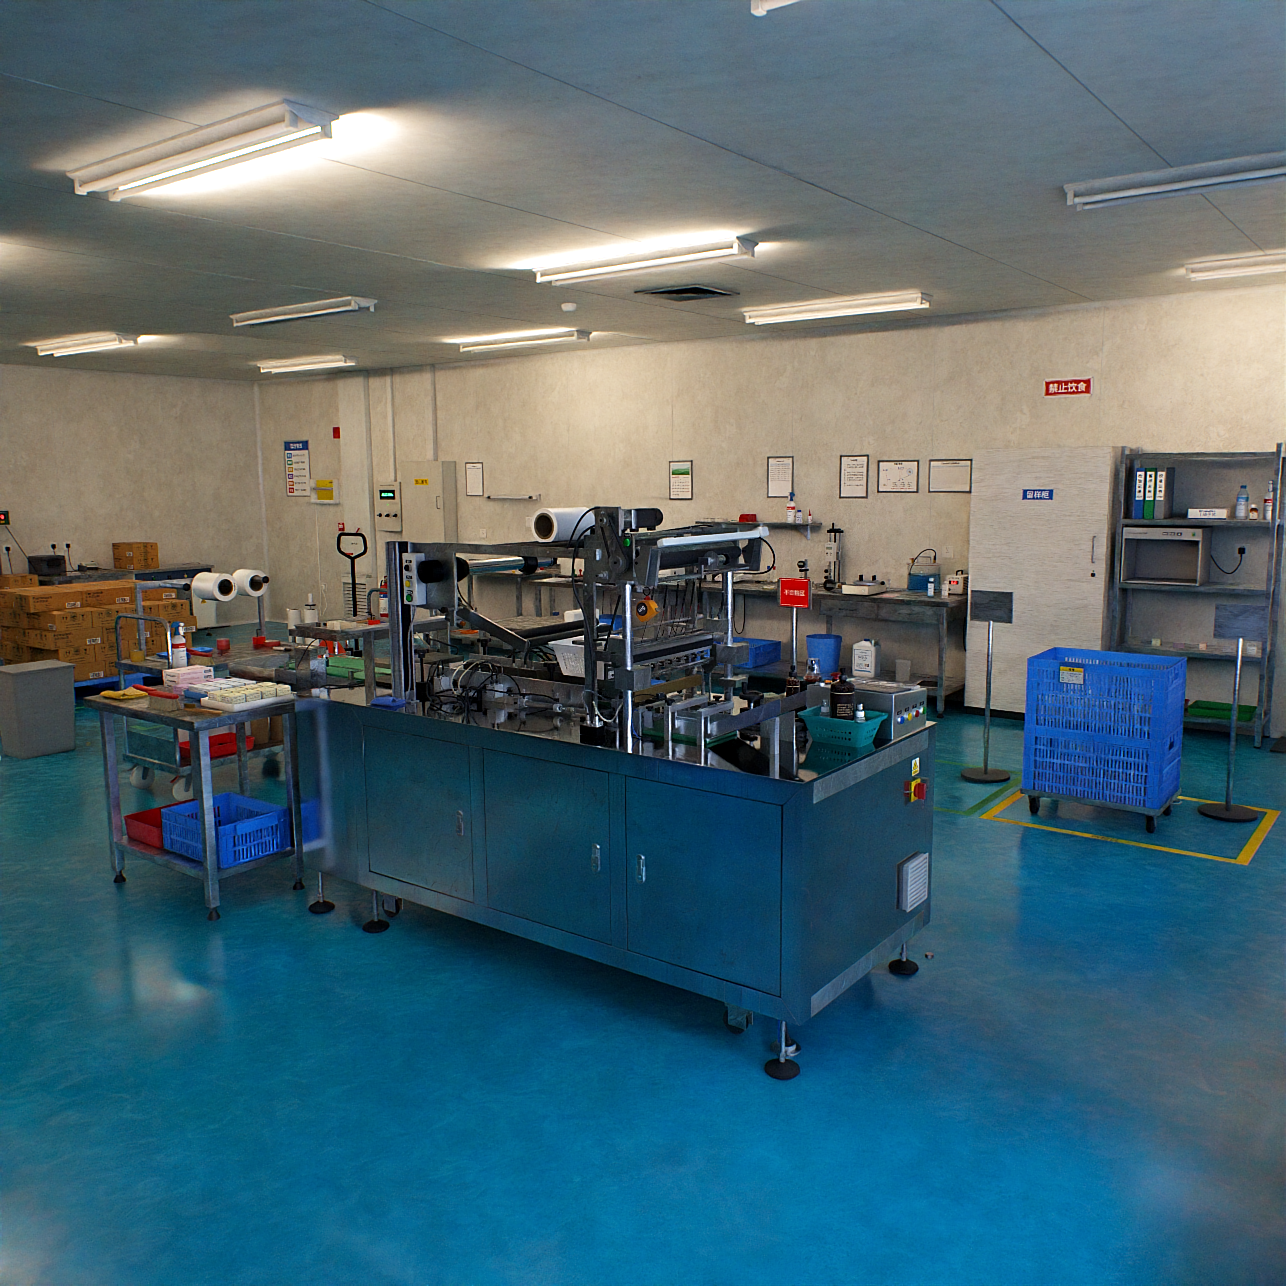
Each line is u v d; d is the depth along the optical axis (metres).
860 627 8.616
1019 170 4.118
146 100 3.272
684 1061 3.193
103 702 4.443
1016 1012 3.465
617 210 4.685
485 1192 2.617
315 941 4.042
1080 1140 2.800
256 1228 2.499
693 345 9.199
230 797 4.700
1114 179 4.221
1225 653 6.792
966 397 7.902
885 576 8.440
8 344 9.123
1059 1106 2.950
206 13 2.664
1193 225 5.071
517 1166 2.715
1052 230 5.150
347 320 7.902
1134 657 5.447
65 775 6.340
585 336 8.611
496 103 3.326
